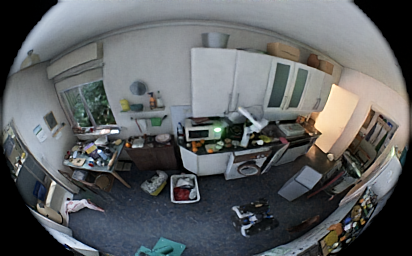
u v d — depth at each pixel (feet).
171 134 6.898
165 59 4.461
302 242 1.449
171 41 4.013
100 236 1.975
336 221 1.341
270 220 2.804
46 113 2.962
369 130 5.009
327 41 2.502
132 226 3.445
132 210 4.384
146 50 4.046
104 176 4.717
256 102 5.077
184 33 3.874
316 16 1.154
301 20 1.825
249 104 5.088
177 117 6.255
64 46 2.046
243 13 2.556
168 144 6.086
